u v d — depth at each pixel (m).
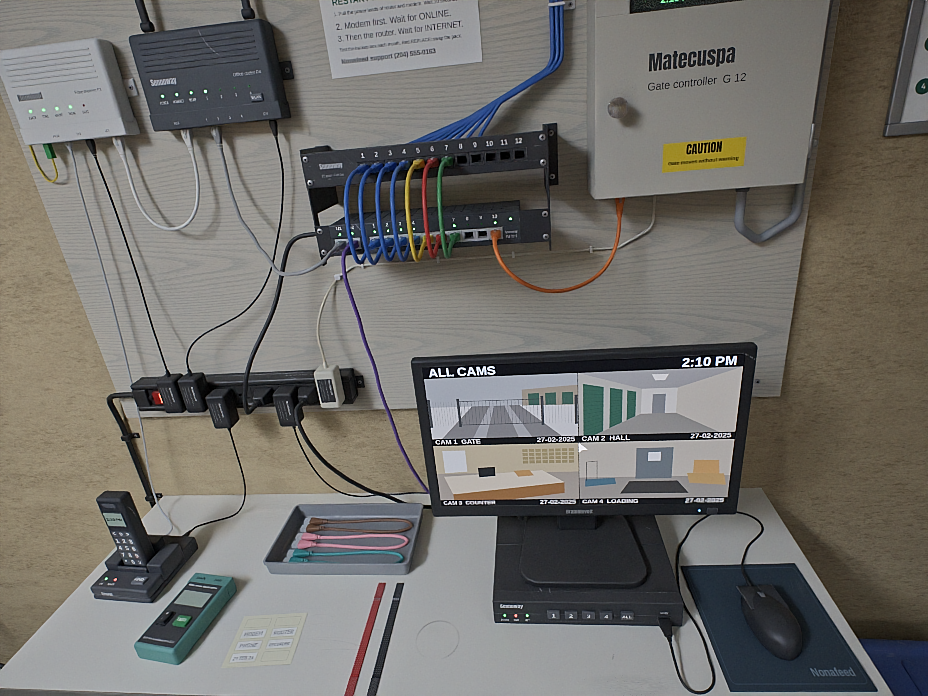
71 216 0.896
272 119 0.781
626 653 0.720
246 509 1.076
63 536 1.226
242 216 0.868
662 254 0.827
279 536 0.952
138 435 1.086
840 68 0.725
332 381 0.893
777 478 0.985
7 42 0.797
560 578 0.770
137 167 0.853
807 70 0.637
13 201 0.916
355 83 0.773
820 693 0.649
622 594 0.750
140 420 1.017
